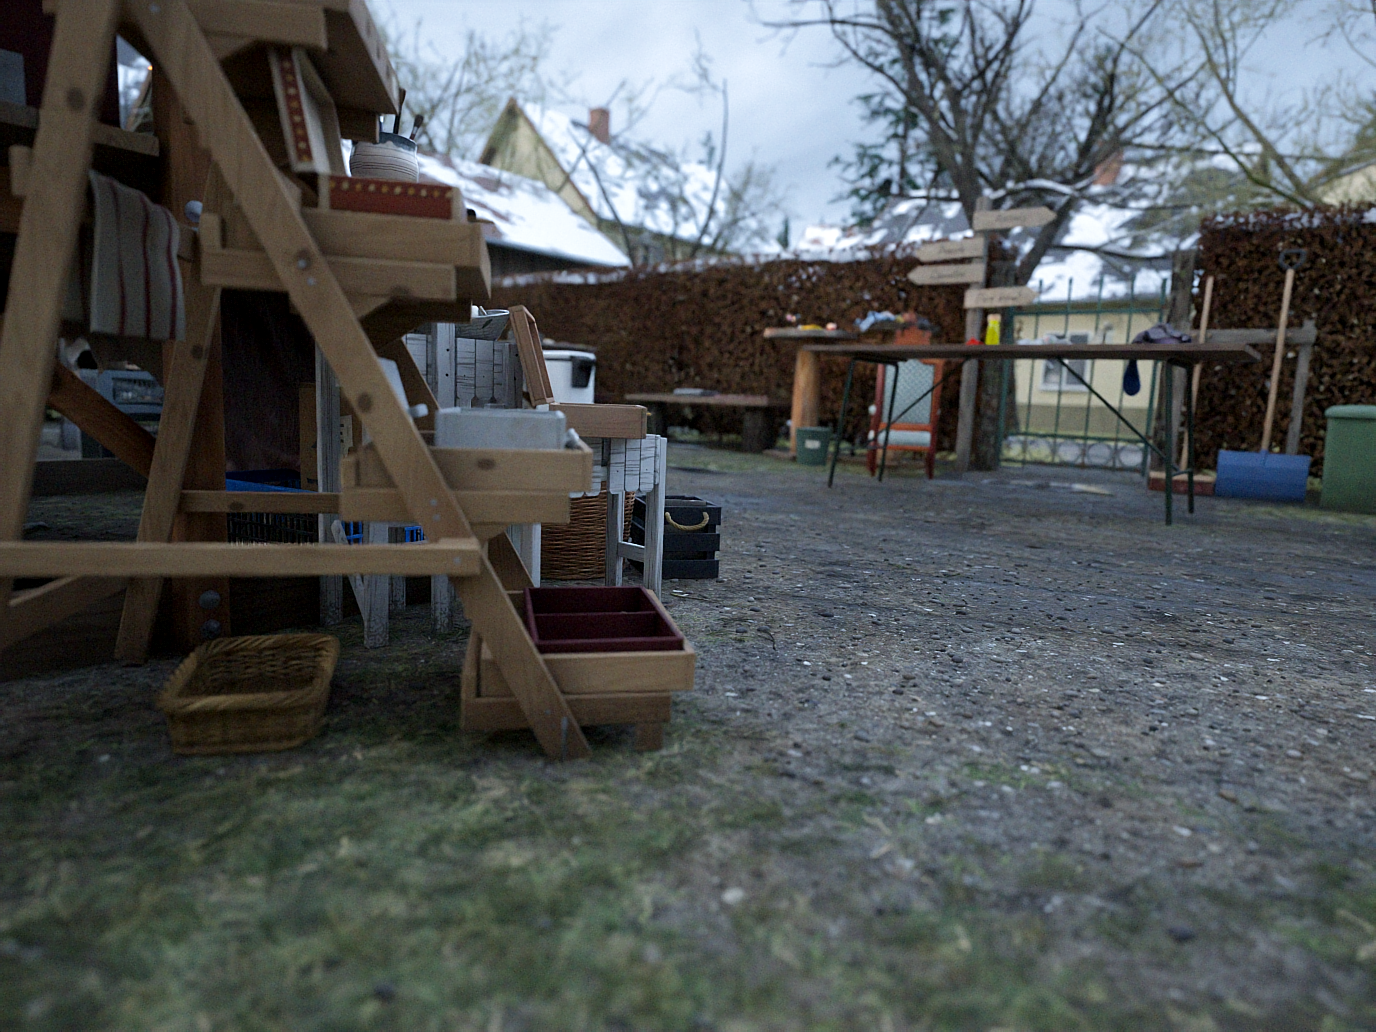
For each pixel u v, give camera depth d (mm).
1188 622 1908
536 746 1098
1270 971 711
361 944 685
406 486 971
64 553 879
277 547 920
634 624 1257
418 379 1328
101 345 3106
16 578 1858
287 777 965
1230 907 802
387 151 1604
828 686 1377
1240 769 1119
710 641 1602
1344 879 860
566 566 2062
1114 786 1052
